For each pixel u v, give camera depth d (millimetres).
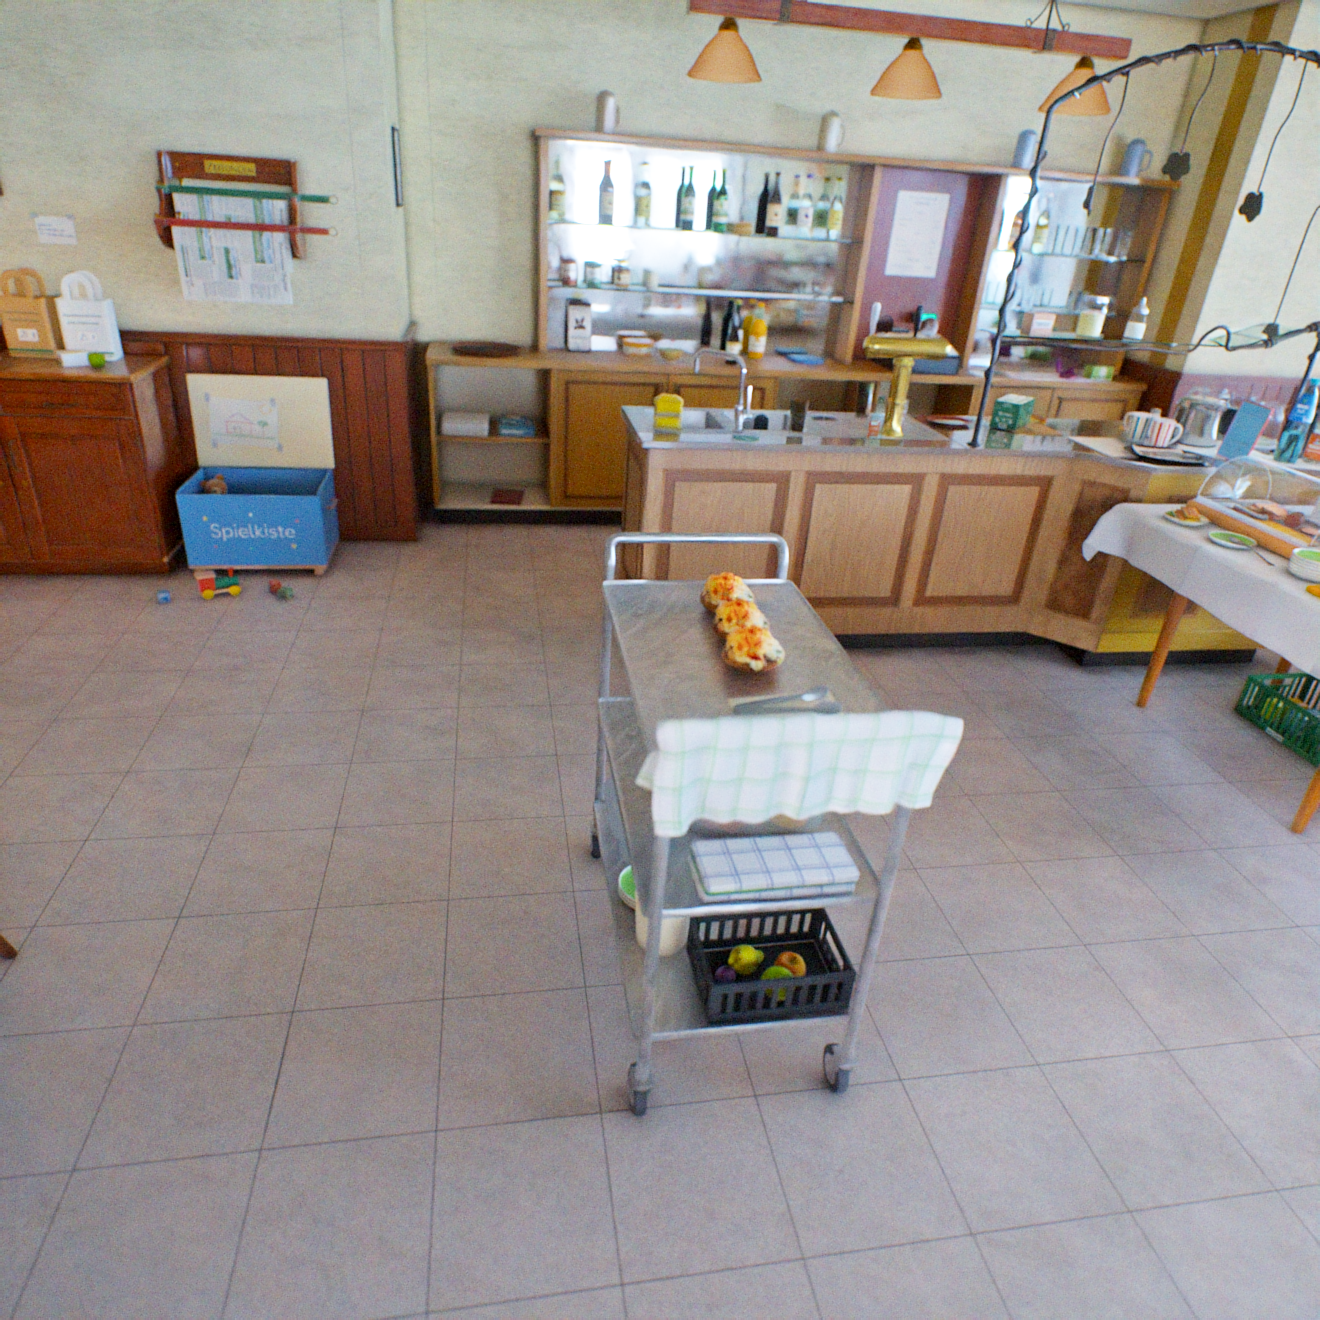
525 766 2924
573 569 4466
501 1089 1875
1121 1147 1848
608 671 2247
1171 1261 1650
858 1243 1642
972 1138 1844
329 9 3613
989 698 3542
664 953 1940
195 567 4071
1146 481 3424
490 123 4437
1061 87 3798
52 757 2804
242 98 3700
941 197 4924
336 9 3617
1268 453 3690
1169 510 3299
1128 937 2397
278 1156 1718
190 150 3753
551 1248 1601
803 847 1743
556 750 3019
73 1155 1694
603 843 2271
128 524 3911
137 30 3544
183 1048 1914
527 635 3777
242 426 4219
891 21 3570
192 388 4125
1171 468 3372
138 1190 1644
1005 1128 1869
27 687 3159
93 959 2110
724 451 3300
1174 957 2342
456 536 4775
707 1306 1533
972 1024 2105
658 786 1401
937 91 3646
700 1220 1661
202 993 2043
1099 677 3770
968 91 4723
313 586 4083
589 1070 1929
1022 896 2515
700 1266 1590
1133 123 4932
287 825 2585
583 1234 1625
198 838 2511
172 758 2839
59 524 3864
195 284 3811
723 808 1435
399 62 4262
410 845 2542
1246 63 4507
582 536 4900
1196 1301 1590
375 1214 1633
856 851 1805
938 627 3815
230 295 3851
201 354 4099
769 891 1665
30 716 2999
